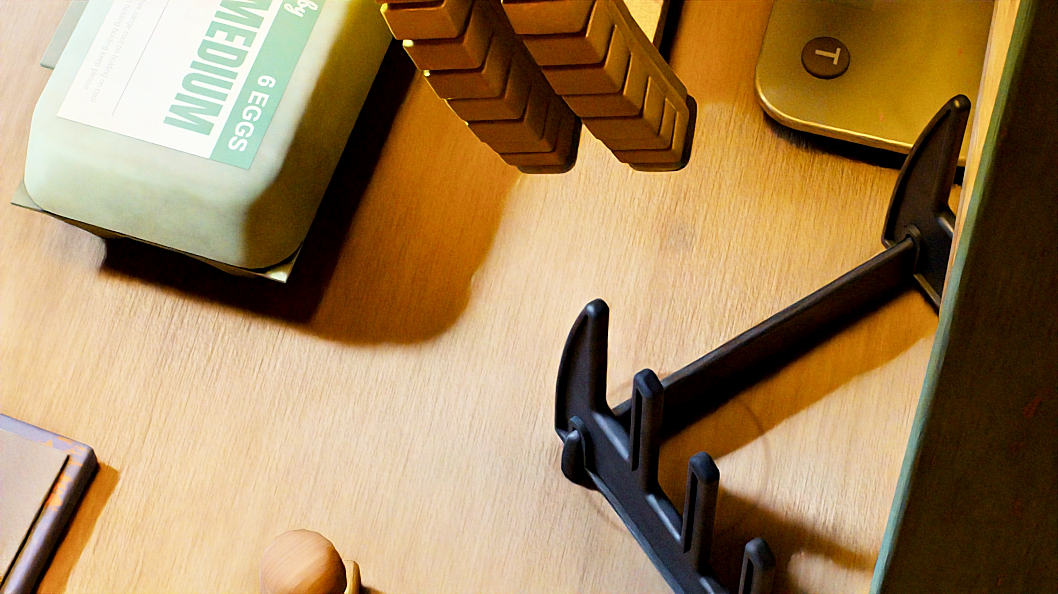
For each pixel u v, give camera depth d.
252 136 0.877
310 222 0.900
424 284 0.930
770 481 0.891
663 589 0.871
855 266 0.934
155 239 0.895
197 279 0.931
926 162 0.872
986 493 0.453
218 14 0.902
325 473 0.892
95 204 0.892
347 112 0.914
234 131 0.878
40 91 0.971
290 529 0.882
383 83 0.973
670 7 0.991
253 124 0.879
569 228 0.942
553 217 0.944
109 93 0.886
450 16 0.577
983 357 0.414
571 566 0.875
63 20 0.940
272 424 0.902
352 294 0.928
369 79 0.928
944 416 0.433
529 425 0.902
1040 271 0.389
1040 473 0.443
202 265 0.934
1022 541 0.466
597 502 0.887
